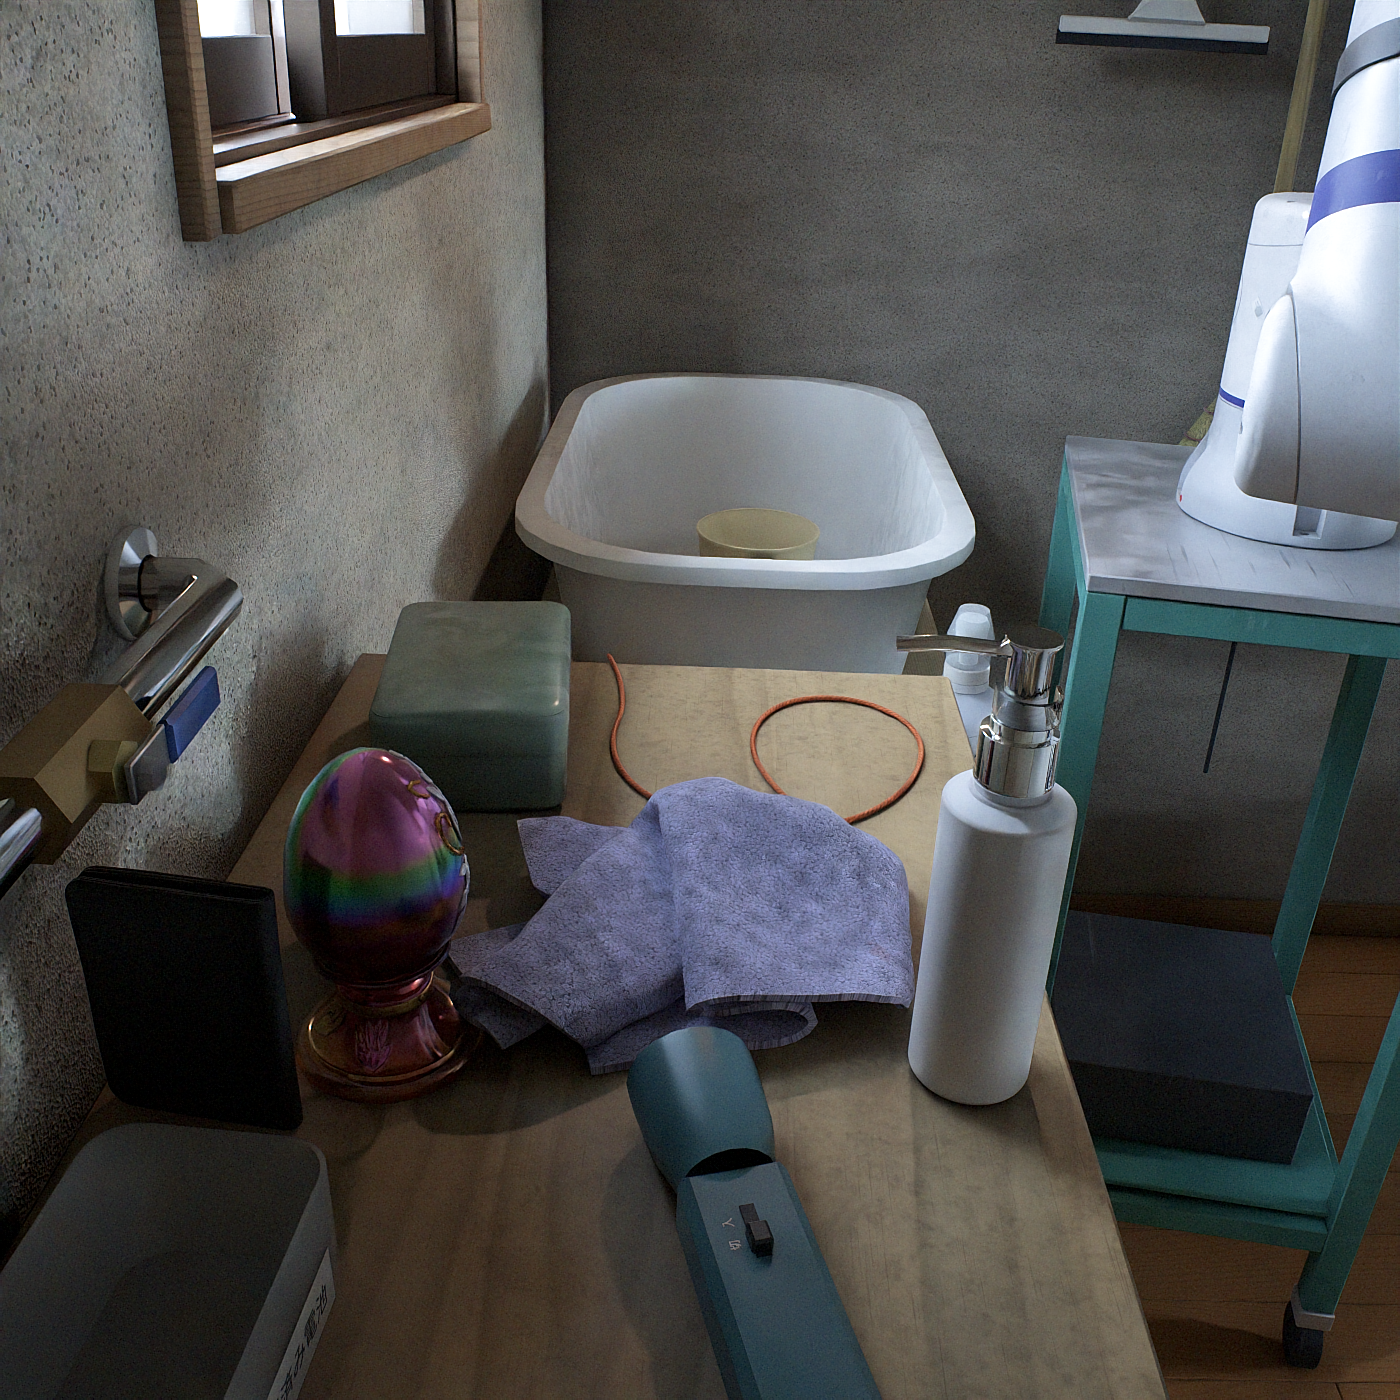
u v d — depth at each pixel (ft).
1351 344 1.967
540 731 2.207
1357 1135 4.324
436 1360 1.348
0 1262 1.435
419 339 3.403
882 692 2.751
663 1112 1.520
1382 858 6.924
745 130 5.439
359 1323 1.383
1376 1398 4.646
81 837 1.674
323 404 2.617
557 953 1.790
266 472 2.307
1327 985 6.741
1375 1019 6.512
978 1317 1.416
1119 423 5.941
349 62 2.968
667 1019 1.807
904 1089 1.723
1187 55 5.266
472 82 3.845
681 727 2.587
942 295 5.714
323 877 1.537
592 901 1.885
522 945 1.785
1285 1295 5.039
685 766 2.453
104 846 1.740
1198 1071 4.624
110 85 1.654
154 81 1.780
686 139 5.460
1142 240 5.589
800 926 1.889
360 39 3.044
